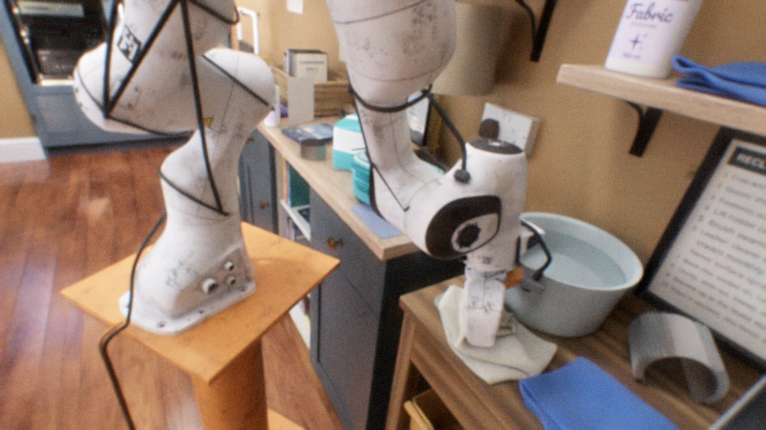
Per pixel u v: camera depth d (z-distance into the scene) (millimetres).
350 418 1196
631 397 555
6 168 2704
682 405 596
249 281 710
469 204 462
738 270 625
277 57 2320
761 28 559
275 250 816
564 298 640
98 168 2831
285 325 1699
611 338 705
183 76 512
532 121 870
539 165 913
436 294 765
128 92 480
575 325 670
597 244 781
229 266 650
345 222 929
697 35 621
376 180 543
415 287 881
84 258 1963
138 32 441
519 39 896
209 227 624
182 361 564
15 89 2645
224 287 674
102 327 1603
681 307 705
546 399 550
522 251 576
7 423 1246
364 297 917
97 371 1430
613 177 773
